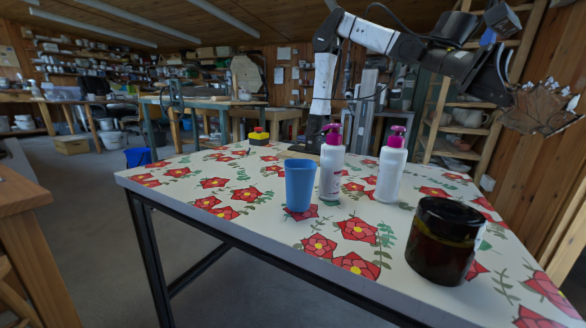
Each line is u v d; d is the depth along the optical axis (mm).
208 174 582
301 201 394
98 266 1097
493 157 1553
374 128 3629
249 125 3979
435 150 1759
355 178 595
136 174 562
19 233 366
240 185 520
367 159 785
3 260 574
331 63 656
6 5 2994
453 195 511
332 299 968
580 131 876
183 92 1774
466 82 424
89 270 1071
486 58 394
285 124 3854
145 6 2732
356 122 1952
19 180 415
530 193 1098
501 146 1471
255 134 909
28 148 3092
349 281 281
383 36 536
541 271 288
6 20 3539
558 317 226
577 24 1002
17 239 366
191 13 2861
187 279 803
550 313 230
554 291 258
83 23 3493
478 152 1832
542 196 1014
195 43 4368
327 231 355
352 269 279
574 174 852
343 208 431
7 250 358
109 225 1428
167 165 639
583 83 906
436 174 654
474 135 1989
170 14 2942
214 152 797
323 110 694
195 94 1888
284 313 898
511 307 235
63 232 1342
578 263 1252
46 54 3995
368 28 555
